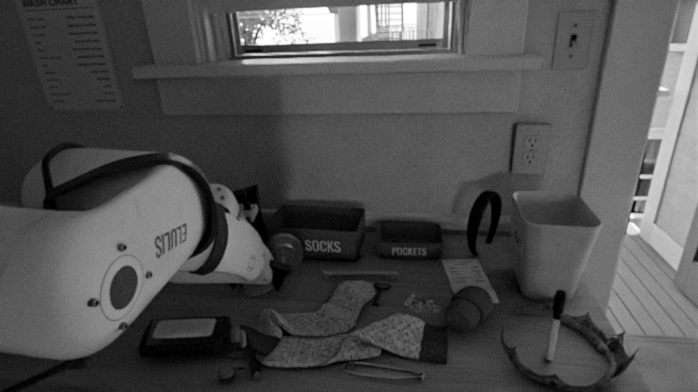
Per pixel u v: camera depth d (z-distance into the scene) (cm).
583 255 74.4
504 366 66.2
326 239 94.7
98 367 69.5
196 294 87.2
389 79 95.2
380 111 98.3
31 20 103.9
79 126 114.0
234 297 85.7
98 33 102.6
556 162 98.6
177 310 82.6
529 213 88.0
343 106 99.2
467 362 67.2
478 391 62.0
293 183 111.0
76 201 31.9
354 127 102.6
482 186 103.5
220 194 62.6
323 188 110.3
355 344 68.4
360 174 107.2
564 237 73.1
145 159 32.1
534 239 74.6
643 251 263.2
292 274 92.6
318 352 68.7
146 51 103.0
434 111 96.5
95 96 109.3
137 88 107.1
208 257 48.3
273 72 93.3
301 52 111.8
